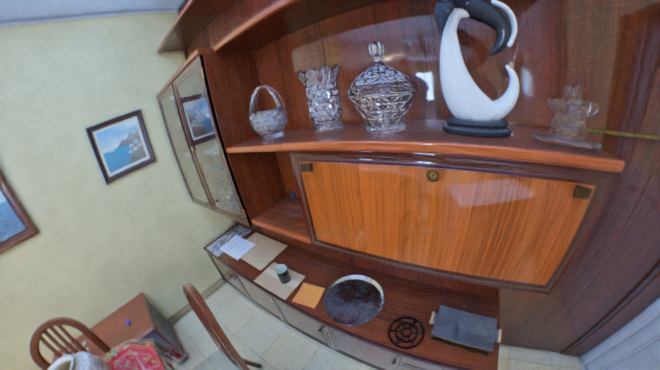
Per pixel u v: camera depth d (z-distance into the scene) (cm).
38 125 54.7
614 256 36.4
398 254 61.3
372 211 59.6
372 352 87.5
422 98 66.2
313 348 123.2
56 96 60.6
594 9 19.8
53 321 38.5
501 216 38.7
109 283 99.2
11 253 43.4
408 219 54.0
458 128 43.5
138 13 88.1
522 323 73.9
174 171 144.9
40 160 58.6
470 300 83.7
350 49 71.1
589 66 27.5
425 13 50.7
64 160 72.1
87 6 54.5
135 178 118.3
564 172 25.9
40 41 43.4
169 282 143.8
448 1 30.7
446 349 65.6
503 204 37.5
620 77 22.3
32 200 55.6
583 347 50.2
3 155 39.8
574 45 28.0
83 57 68.2
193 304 73.9
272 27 67.7
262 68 97.7
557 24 28.5
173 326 139.9
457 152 38.2
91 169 89.1
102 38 74.3
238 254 153.3
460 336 64.5
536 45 35.6
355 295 105.7
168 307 140.9
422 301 92.7
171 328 128.2
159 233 137.3
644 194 25.4
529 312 69.5
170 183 143.1
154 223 133.5
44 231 61.8
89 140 84.1
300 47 81.3
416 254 57.5
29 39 38.2
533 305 67.1
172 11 108.7
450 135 44.5
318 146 57.6
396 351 71.9
